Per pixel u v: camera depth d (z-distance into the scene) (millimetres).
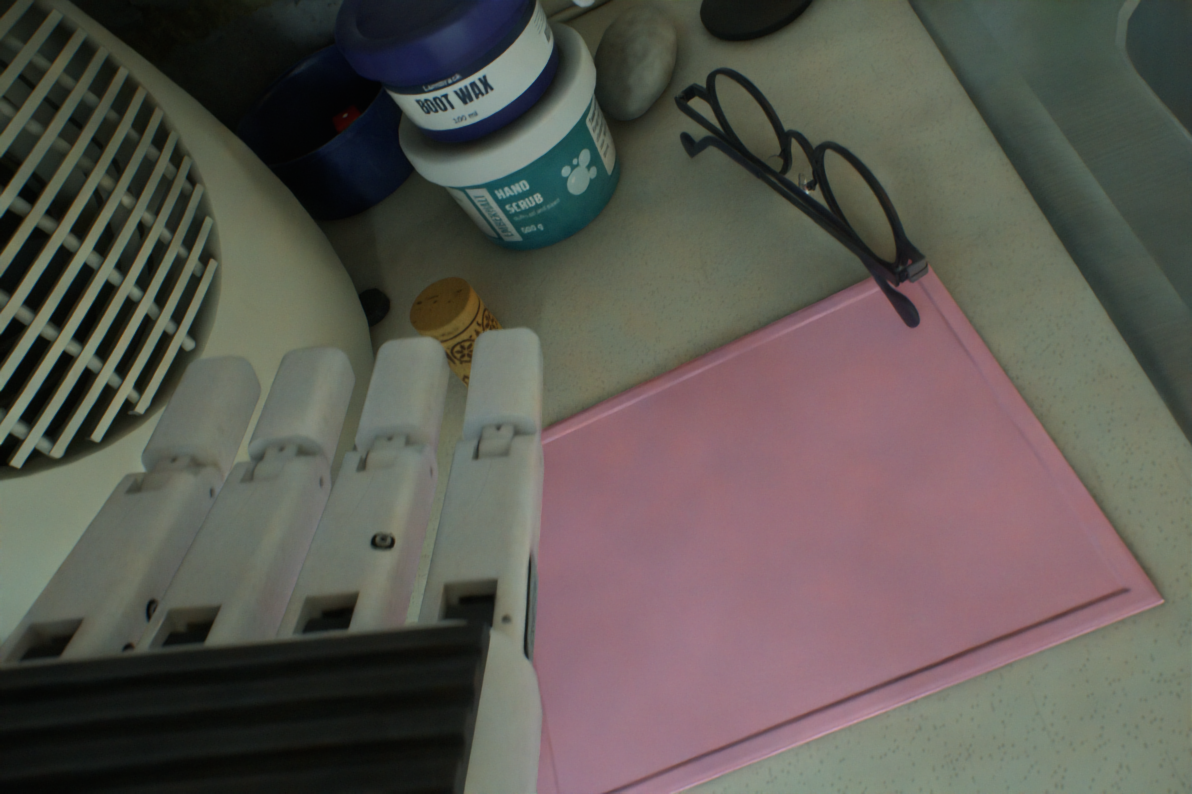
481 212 367
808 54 386
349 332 360
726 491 282
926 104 344
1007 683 224
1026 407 260
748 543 269
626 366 328
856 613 246
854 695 235
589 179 365
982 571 240
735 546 270
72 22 298
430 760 90
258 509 152
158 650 116
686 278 341
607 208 380
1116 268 271
